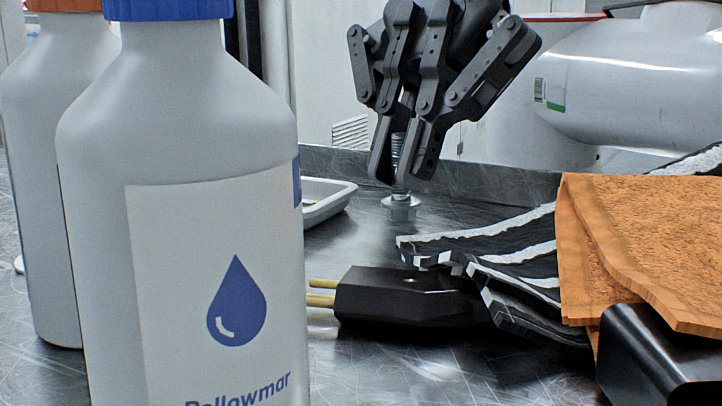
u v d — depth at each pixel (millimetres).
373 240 390
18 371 262
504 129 691
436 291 279
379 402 238
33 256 269
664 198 311
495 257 340
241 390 177
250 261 170
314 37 2095
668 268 257
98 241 165
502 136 695
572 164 680
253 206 168
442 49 399
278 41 1997
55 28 258
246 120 165
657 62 573
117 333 171
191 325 168
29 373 261
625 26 615
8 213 450
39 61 252
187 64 167
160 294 165
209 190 160
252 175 166
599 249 276
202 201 160
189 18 164
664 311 214
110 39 266
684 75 556
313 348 275
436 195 472
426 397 241
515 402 237
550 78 643
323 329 290
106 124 159
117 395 177
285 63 2027
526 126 675
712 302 230
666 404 190
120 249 163
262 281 174
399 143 408
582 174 331
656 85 571
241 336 173
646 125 588
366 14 2327
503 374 254
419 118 402
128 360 172
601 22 638
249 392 178
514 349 271
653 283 237
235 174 163
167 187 158
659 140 591
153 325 167
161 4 161
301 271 190
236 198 164
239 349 174
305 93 2093
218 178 161
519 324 251
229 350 173
